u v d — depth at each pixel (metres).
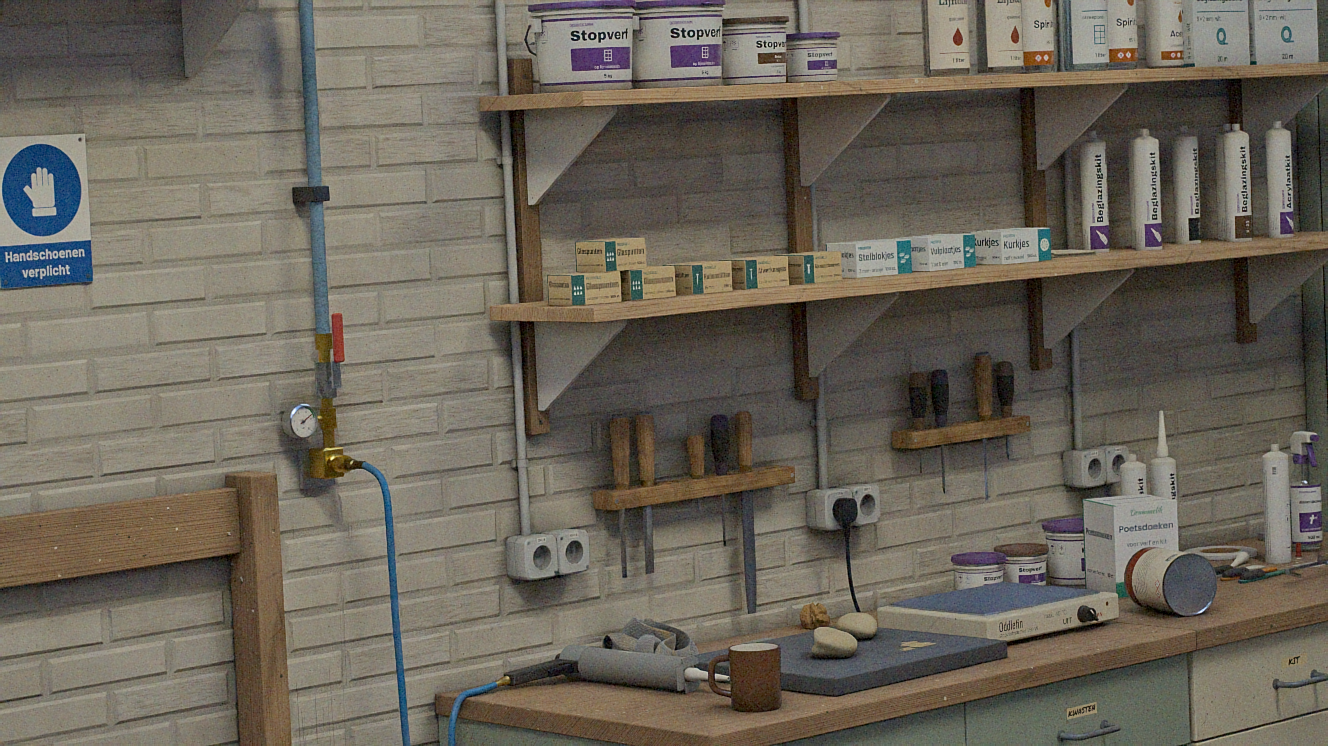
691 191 5.859
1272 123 6.793
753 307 5.961
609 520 5.744
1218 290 6.843
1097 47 6.246
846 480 6.130
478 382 5.544
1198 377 6.808
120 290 5.071
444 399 5.500
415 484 5.461
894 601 6.222
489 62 5.542
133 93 5.080
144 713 5.117
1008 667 5.485
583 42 5.399
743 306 5.553
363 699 5.398
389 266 5.413
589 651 5.519
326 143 5.325
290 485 5.292
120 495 5.080
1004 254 6.089
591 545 5.719
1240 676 5.880
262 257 5.249
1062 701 5.563
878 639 5.643
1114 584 6.176
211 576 5.195
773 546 6.009
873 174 6.163
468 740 5.442
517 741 5.350
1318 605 6.002
